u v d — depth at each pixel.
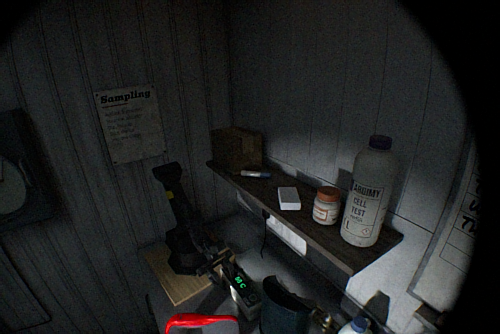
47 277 1.012
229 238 1.168
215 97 1.045
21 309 1.005
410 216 0.486
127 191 1.035
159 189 1.101
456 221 0.380
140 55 0.846
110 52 0.797
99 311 1.221
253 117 0.961
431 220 0.442
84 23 0.721
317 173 0.725
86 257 1.062
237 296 0.793
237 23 0.868
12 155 0.677
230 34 0.933
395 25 0.393
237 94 1.024
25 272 0.954
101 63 0.798
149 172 1.046
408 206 0.485
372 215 0.448
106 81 0.830
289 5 0.618
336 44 0.534
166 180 0.879
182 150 1.075
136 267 1.216
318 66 0.605
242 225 1.254
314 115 0.671
